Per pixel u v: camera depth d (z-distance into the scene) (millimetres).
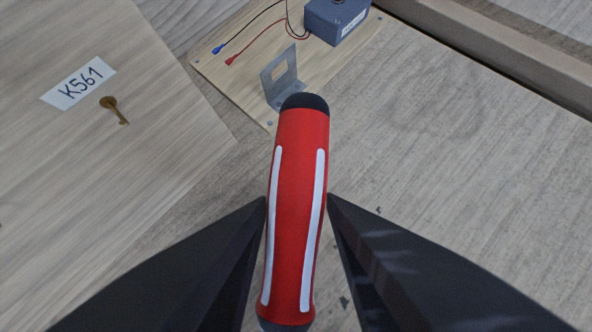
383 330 61
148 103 150
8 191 123
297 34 317
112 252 233
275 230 86
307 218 85
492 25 310
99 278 242
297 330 78
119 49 117
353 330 209
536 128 257
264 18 332
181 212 258
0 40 86
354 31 310
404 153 260
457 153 255
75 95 116
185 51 337
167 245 247
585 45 269
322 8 283
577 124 255
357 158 263
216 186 265
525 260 216
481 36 311
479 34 311
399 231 60
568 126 255
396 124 273
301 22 324
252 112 281
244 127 288
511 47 297
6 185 120
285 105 99
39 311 209
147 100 148
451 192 242
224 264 58
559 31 277
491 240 224
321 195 90
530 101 269
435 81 288
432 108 276
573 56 283
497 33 305
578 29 275
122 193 187
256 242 89
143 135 164
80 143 134
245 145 280
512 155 250
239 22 334
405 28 320
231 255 63
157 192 222
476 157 252
